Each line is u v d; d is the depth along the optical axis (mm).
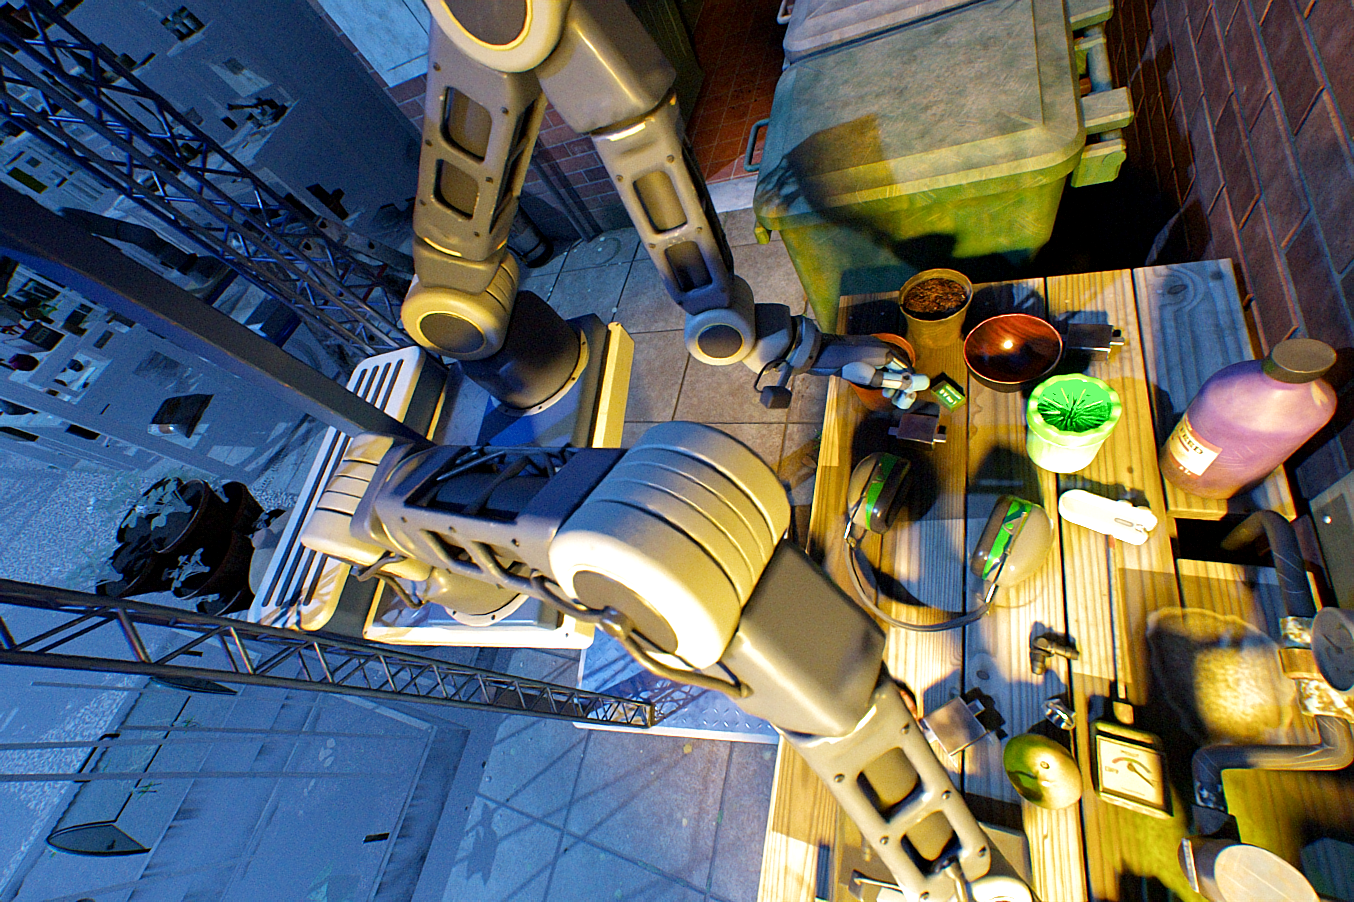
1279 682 578
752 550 265
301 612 713
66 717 2830
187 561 1997
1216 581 632
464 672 993
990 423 816
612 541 239
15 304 2661
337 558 490
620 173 434
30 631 3390
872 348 581
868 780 314
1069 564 694
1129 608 650
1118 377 775
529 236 2899
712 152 2904
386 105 3716
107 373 2816
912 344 931
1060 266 1807
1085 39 984
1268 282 743
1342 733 481
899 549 785
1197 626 621
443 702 876
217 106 3687
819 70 1173
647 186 450
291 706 2099
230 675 621
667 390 2244
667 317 2447
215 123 3687
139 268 484
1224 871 426
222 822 1922
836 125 1063
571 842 1579
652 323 2467
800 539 1730
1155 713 601
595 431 737
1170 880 545
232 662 723
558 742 1734
